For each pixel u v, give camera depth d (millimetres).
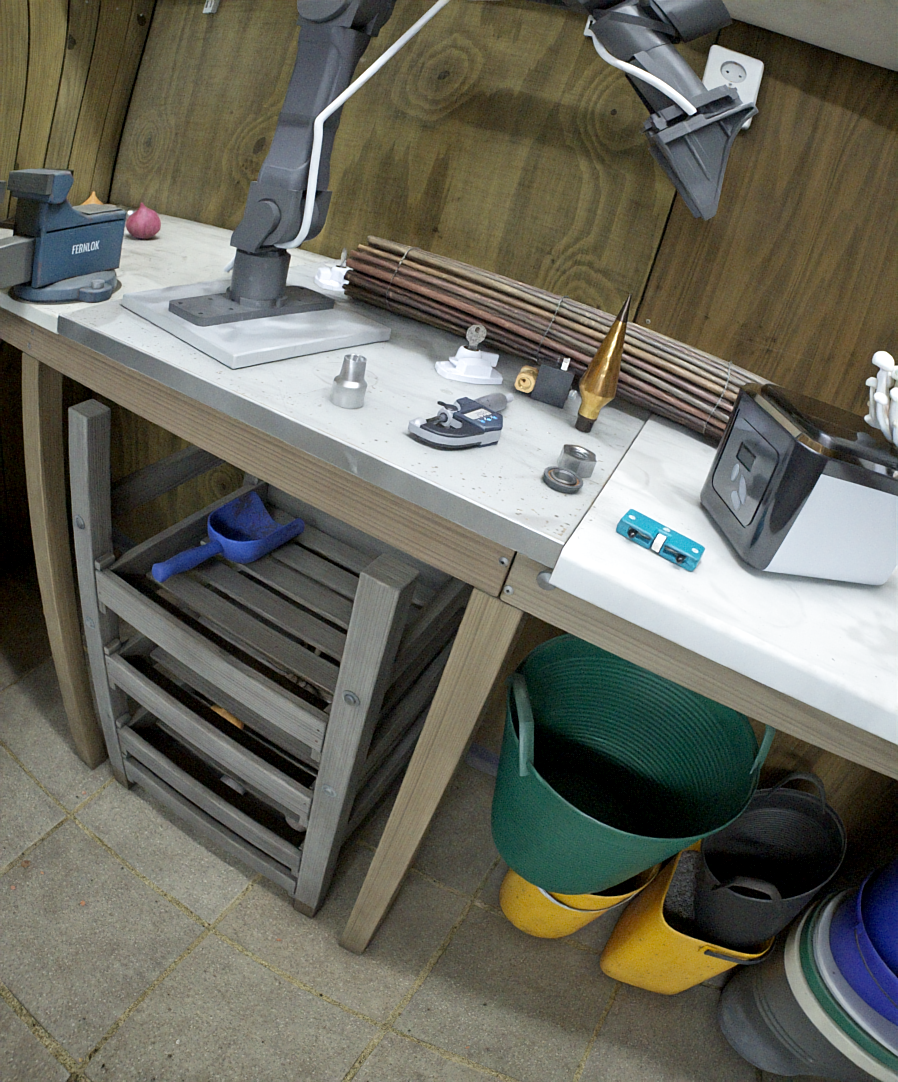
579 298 971
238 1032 758
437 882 1152
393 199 1032
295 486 579
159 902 944
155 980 796
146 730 1083
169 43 1067
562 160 893
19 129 950
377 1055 781
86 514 793
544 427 659
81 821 1028
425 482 510
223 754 870
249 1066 711
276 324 690
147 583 944
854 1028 643
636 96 799
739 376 690
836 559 493
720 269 859
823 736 446
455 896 1130
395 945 1006
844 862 1115
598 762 1120
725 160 456
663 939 868
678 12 393
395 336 794
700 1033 873
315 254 1123
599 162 871
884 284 745
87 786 1103
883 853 1060
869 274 751
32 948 757
